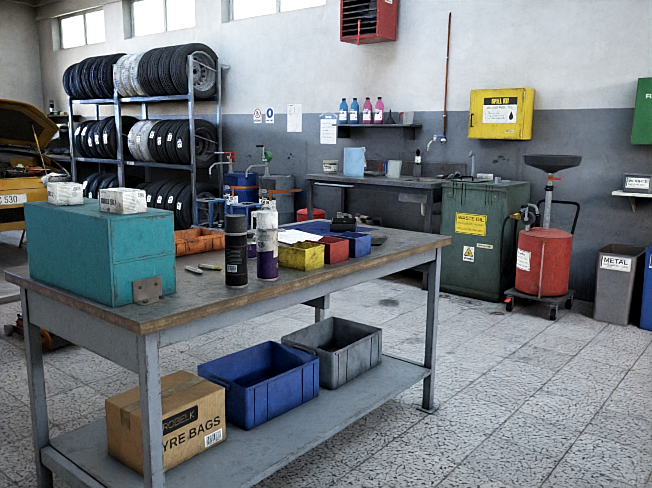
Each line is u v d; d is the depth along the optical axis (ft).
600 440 8.144
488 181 15.343
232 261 5.489
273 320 13.147
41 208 5.481
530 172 15.478
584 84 14.323
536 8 14.806
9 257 19.229
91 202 5.776
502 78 15.616
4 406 8.917
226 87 22.659
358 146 18.980
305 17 19.663
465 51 16.182
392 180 16.084
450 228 15.234
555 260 13.319
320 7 19.199
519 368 10.620
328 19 19.057
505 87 15.597
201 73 22.276
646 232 13.889
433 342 8.725
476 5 15.801
